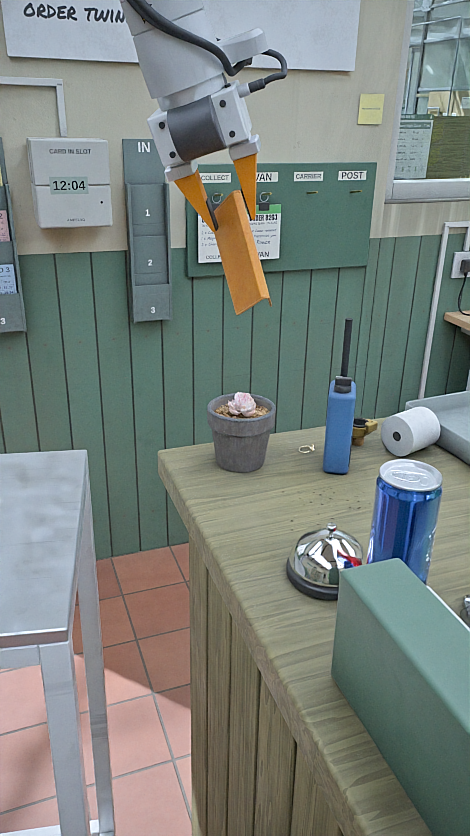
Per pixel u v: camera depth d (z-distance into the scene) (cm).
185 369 205.2
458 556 73.2
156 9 58.3
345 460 87.7
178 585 210.6
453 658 44.6
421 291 223.1
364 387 231.0
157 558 223.0
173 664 181.0
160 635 190.7
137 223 180.9
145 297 187.2
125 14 60.4
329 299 212.5
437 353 235.7
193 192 68.9
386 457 93.8
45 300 182.8
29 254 177.0
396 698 47.1
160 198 180.3
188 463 91.2
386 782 48.6
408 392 238.3
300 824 68.8
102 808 116.5
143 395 203.8
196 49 60.1
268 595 66.7
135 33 60.5
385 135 197.2
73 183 162.9
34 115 164.6
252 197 68.7
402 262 216.2
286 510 80.9
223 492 84.4
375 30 184.3
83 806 69.4
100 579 212.7
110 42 162.6
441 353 236.3
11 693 171.6
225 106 62.4
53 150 158.7
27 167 168.5
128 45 164.2
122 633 191.2
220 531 76.6
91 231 179.7
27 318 183.1
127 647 186.3
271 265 198.9
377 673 49.3
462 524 78.9
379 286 216.8
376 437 99.5
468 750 39.9
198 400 210.9
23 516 75.9
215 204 184.1
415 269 218.9
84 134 169.9
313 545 66.9
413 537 59.2
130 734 160.9
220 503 82.1
